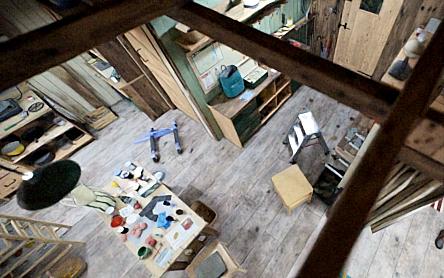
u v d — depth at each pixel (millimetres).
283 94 4133
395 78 1922
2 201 3028
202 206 3041
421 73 853
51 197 1218
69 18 1025
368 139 1940
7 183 2903
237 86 2895
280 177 2719
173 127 3678
